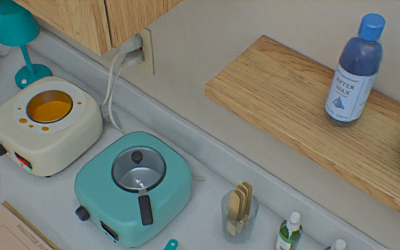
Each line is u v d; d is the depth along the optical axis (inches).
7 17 45.22
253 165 40.81
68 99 46.31
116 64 46.78
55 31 51.14
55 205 42.97
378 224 35.34
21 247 39.37
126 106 49.06
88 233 41.24
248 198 38.52
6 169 45.42
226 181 44.51
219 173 44.70
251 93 28.07
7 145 43.26
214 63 36.72
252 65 29.55
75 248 40.39
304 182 38.17
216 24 33.98
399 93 27.42
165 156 41.41
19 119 43.98
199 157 45.39
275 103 27.57
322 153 25.33
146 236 39.36
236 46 33.96
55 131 43.12
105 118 49.36
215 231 41.32
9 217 41.08
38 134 42.96
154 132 48.19
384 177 24.39
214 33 34.68
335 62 29.07
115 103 50.31
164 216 39.58
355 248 37.68
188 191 40.94
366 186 24.48
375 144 25.70
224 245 40.51
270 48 30.53
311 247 40.41
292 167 38.03
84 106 45.01
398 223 33.89
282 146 37.28
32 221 41.99
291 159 37.51
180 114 44.47
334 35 27.96
